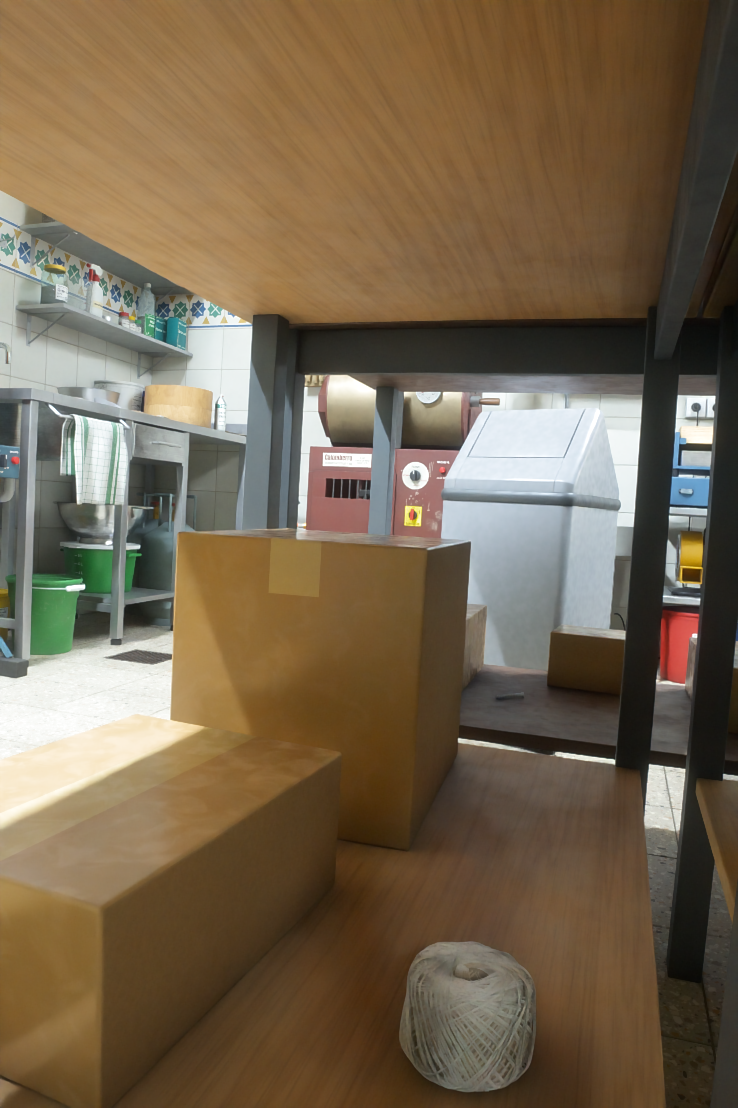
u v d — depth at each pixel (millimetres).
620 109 487
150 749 589
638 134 518
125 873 390
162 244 807
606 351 1040
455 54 439
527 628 1874
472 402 3096
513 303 961
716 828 774
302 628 705
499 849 703
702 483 2728
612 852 707
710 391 1484
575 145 540
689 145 481
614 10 389
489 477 1934
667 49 419
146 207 704
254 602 716
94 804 476
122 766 548
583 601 1929
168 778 530
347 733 698
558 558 1827
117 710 2037
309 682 706
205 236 776
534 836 736
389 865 660
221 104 511
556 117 503
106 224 753
